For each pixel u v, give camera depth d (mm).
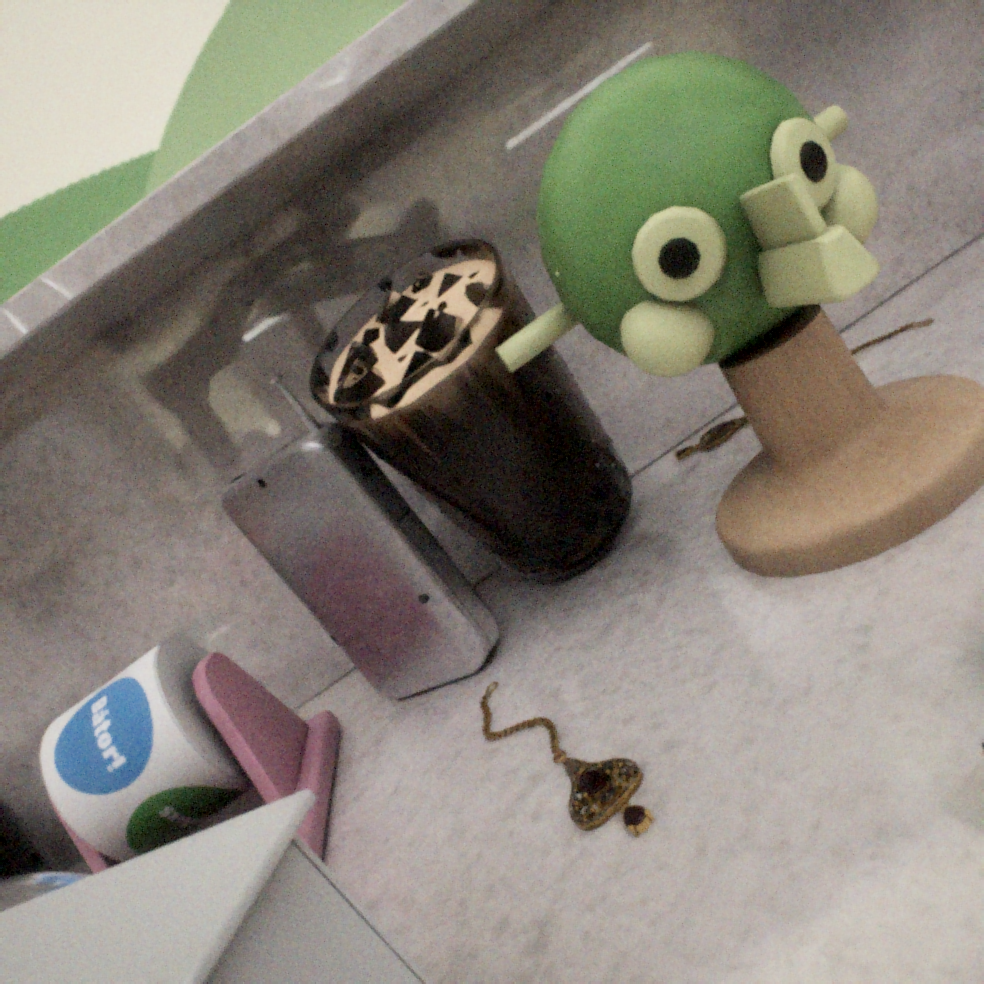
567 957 178
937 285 391
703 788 197
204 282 384
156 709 293
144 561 411
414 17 295
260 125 298
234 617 422
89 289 306
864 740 179
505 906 204
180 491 405
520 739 269
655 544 335
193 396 395
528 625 345
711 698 225
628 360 411
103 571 411
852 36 385
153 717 292
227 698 313
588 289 243
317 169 363
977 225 411
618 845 198
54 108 361
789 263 209
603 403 414
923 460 234
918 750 168
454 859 235
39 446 394
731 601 262
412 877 240
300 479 310
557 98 380
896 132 397
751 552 259
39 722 426
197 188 301
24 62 356
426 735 315
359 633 343
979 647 182
